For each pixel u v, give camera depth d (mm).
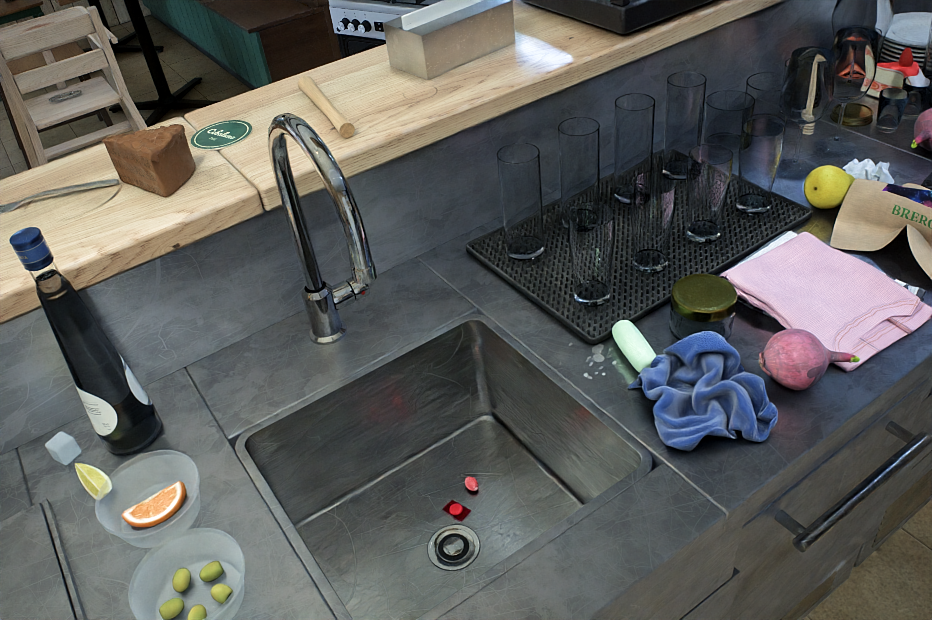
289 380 1030
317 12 3708
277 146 888
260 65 3725
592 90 1264
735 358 913
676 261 1132
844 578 1556
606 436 924
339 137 1078
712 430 842
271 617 765
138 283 977
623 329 989
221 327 1079
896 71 1405
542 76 1169
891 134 1354
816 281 1041
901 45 1508
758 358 967
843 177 1159
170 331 1036
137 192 1019
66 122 3642
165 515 857
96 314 965
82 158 1121
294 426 998
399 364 1053
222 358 1080
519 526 1049
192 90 4232
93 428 1000
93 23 2573
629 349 968
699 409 888
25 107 2582
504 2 1232
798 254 1083
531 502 1077
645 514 811
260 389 1023
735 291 976
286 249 1079
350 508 1103
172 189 999
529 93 1168
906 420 1238
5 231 979
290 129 804
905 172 1256
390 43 1229
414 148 1097
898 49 1516
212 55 4511
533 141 1245
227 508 876
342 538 1065
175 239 958
